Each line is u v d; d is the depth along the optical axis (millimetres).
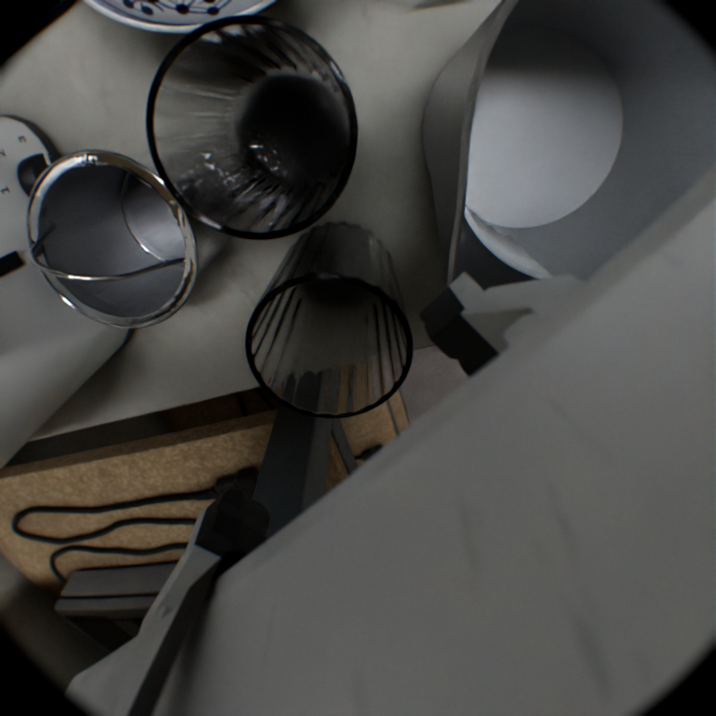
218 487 320
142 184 214
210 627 55
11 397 149
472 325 80
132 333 262
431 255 238
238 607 53
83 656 472
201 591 62
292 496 231
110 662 75
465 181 96
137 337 264
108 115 196
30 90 185
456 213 100
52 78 184
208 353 271
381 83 193
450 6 175
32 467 340
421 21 179
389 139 206
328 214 226
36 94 187
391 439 843
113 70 185
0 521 374
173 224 226
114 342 227
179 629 56
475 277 145
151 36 178
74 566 410
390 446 53
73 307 172
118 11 128
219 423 321
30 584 438
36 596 440
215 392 287
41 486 342
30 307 165
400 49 185
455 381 1377
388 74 191
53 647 432
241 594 55
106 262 200
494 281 147
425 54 186
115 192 209
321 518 53
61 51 177
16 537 388
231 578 61
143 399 290
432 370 1353
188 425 820
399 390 1269
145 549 386
